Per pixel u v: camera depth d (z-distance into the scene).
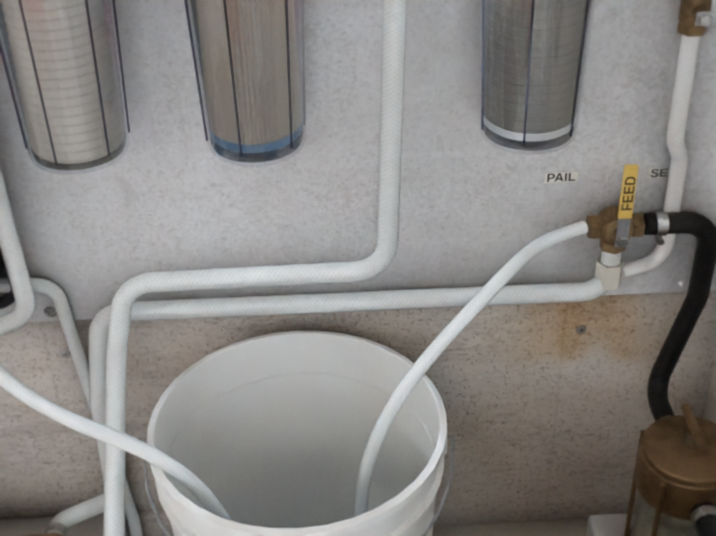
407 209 1.175
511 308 1.279
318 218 1.176
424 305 1.199
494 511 1.469
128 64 1.067
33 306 1.148
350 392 1.272
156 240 1.182
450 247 1.205
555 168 1.155
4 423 1.341
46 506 1.424
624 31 1.072
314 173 1.145
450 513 1.467
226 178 1.144
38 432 1.352
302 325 1.278
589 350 1.320
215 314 1.194
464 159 1.144
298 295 1.200
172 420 1.175
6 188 1.138
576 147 1.142
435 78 1.091
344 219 1.179
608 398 1.365
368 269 1.136
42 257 1.188
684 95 1.072
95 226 1.169
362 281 1.225
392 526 1.049
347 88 1.093
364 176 1.150
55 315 1.230
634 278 1.241
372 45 1.068
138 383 1.316
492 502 1.459
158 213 1.163
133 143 1.116
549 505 1.467
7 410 1.330
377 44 1.068
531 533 1.465
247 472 1.320
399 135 1.047
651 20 1.067
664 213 1.158
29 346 1.277
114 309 1.138
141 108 1.094
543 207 1.182
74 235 1.174
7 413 1.332
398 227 1.116
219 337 1.283
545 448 1.408
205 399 1.225
